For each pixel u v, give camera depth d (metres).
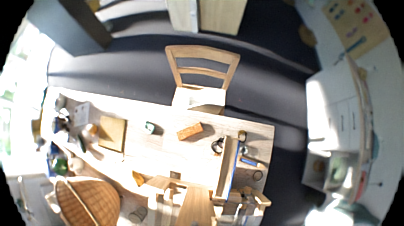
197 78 1.377
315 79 1.105
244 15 1.594
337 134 0.714
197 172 0.509
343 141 0.619
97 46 1.317
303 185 1.163
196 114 0.548
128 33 1.535
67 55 1.567
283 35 1.540
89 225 0.273
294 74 1.410
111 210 0.317
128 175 0.452
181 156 0.519
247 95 1.347
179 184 0.453
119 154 0.516
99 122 0.541
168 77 1.381
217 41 1.471
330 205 0.747
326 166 1.085
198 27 1.452
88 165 0.499
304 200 1.120
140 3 1.716
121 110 0.551
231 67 0.579
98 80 1.395
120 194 0.481
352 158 0.652
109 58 1.455
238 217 0.402
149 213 0.357
